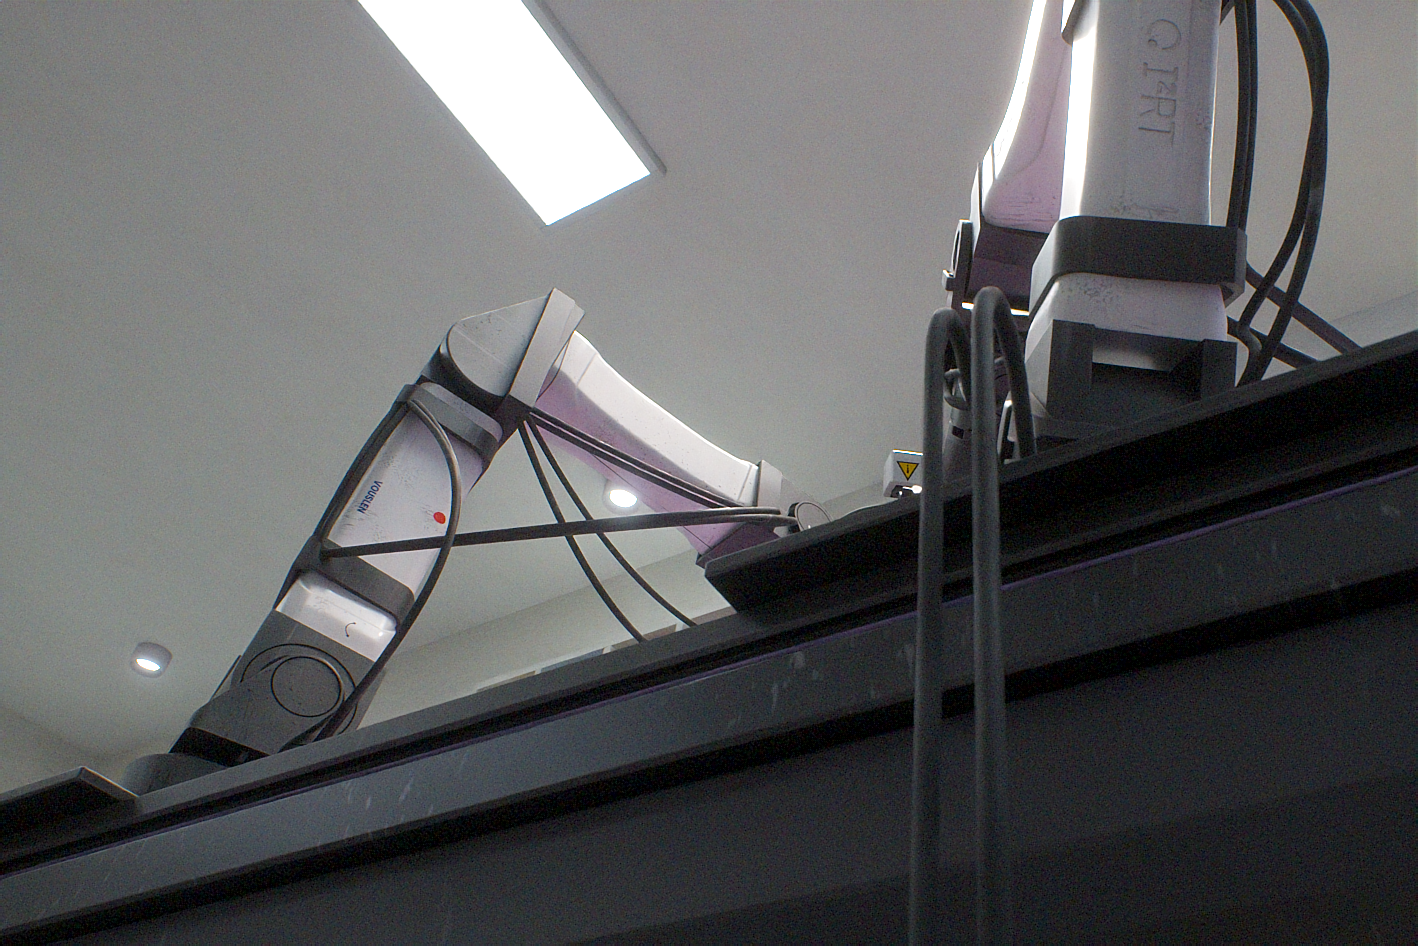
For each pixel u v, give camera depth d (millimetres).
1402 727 230
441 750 348
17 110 2412
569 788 314
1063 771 259
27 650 3766
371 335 2796
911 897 176
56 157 2486
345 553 641
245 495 3209
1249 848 244
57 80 2361
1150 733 254
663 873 293
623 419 853
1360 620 248
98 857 396
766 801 292
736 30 2236
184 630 3658
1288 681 247
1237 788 238
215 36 2283
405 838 337
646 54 2276
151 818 422
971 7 2188
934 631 206
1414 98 2281
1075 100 486
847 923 276
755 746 296
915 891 176
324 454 3086
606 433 848
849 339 2751
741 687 305
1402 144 2350
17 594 3560
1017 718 273
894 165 2426
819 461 3036
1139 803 246
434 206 2537
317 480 3157
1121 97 451
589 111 2331
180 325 2796
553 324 819
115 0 2240
